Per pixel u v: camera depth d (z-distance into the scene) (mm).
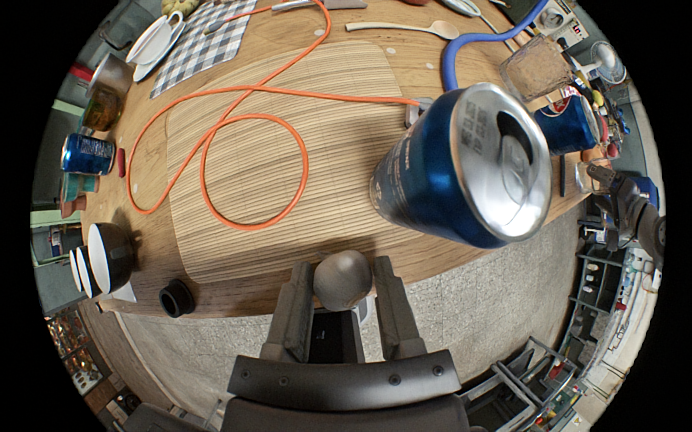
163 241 153
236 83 142
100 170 106
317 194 157
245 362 58
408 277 171
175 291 141
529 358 1045
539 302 1137
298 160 153
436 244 170
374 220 161
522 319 1129
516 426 368
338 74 148
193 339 968
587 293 1046
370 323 1018
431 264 171
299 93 144
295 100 149
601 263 839
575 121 66
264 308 166
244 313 165
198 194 149
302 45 146
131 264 135
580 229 1112
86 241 131
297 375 55
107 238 95
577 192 186
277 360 67
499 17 148
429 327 1047
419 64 155
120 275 110
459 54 155
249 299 164
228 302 163
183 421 56
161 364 969
